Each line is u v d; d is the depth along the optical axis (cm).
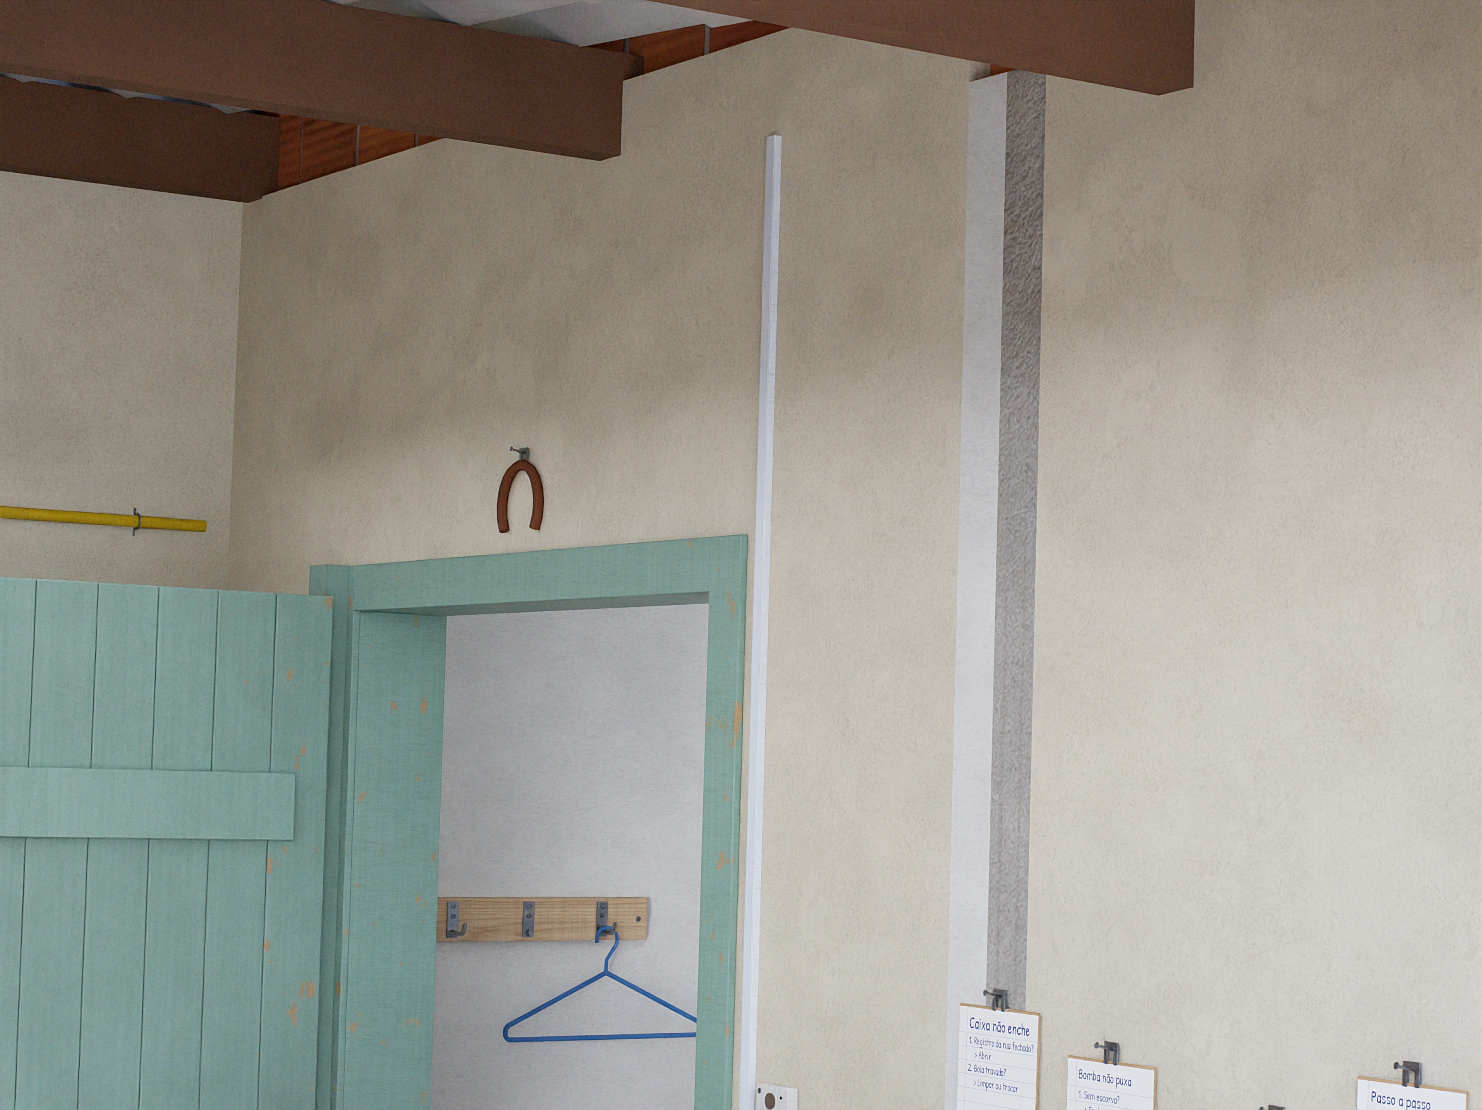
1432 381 293.3
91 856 450.8
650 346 411.7
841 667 370.9
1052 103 343.8
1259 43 316.2
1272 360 311.9
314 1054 469.0
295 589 498.0
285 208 509.9
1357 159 303.4
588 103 418.6
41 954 446.0
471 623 545.3
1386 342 298.7
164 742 457.7
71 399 506.3
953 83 359.3
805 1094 371.8
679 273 406.7
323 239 497.1
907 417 362.9
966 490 352.6
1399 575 295.4
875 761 364.1
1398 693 294.6
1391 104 300.0
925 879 354.6
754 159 393.4
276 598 468.8
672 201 409.2
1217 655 316.0
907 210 365.3
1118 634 329.1
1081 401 336.5
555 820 553.1
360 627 478.0
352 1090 474.1
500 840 546.8
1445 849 288.4
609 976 552.8
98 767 451.9
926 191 362.4
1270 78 314.5
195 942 459.1
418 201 470.2
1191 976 316.4
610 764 559.8
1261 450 312.4
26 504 501.4
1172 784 320.6
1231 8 320.0
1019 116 348.6
